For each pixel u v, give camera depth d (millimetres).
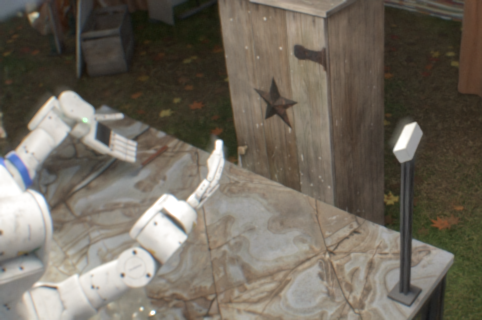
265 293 1372
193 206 1217
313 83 1900
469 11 3327
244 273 1424
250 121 2147
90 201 1624
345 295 1376
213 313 1310
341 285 1403
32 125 1416
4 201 861
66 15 4822
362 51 2007
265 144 2166
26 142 1403
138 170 1751
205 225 1565
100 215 1575
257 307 1334
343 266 1457
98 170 1752
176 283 1382
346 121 2042
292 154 2113
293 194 1688
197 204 1221
